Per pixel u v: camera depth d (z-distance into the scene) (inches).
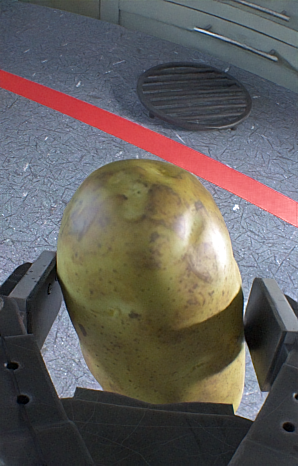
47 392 2.36
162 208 4.05
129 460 2.17
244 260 16.61
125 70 24.36
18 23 28.32
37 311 4.16
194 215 4.22
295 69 30.70
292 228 17.80
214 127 20.46
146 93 21.80
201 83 22.88
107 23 28.57
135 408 2.65
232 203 18.38
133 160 4.52
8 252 16.03
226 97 22.22
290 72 31.50
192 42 34.84
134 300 4.07
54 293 4.93
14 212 17.23
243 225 17.68
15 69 24.00
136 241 3.92
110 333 4.31
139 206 4.04
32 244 16.34
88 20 28.80
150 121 21.39
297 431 2.19
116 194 4.10
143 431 2.42
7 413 2.11
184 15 32.69
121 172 4.30
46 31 27.42
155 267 3.95
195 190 4.41
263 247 17.06
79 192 4.41
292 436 2.14
